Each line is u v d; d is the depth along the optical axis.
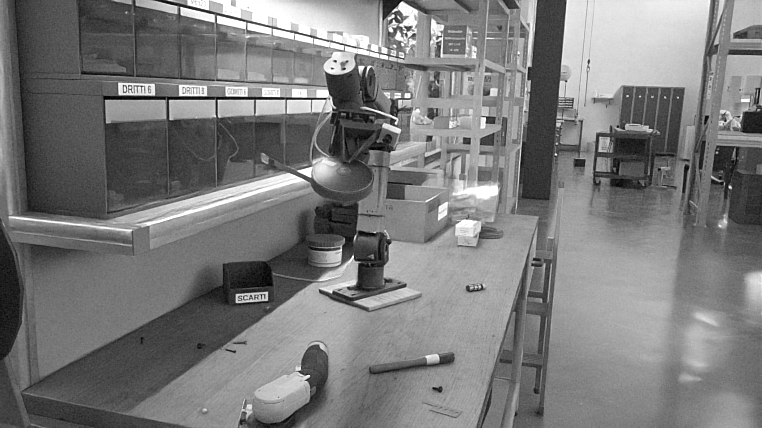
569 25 17.411
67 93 0.960
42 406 1.018
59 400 1.007
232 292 1.465
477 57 2.886
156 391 1.046
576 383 3.208
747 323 4.181
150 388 1.056
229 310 1.438
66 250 1.119
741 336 3.942
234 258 1.701
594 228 7.106
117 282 1.256
